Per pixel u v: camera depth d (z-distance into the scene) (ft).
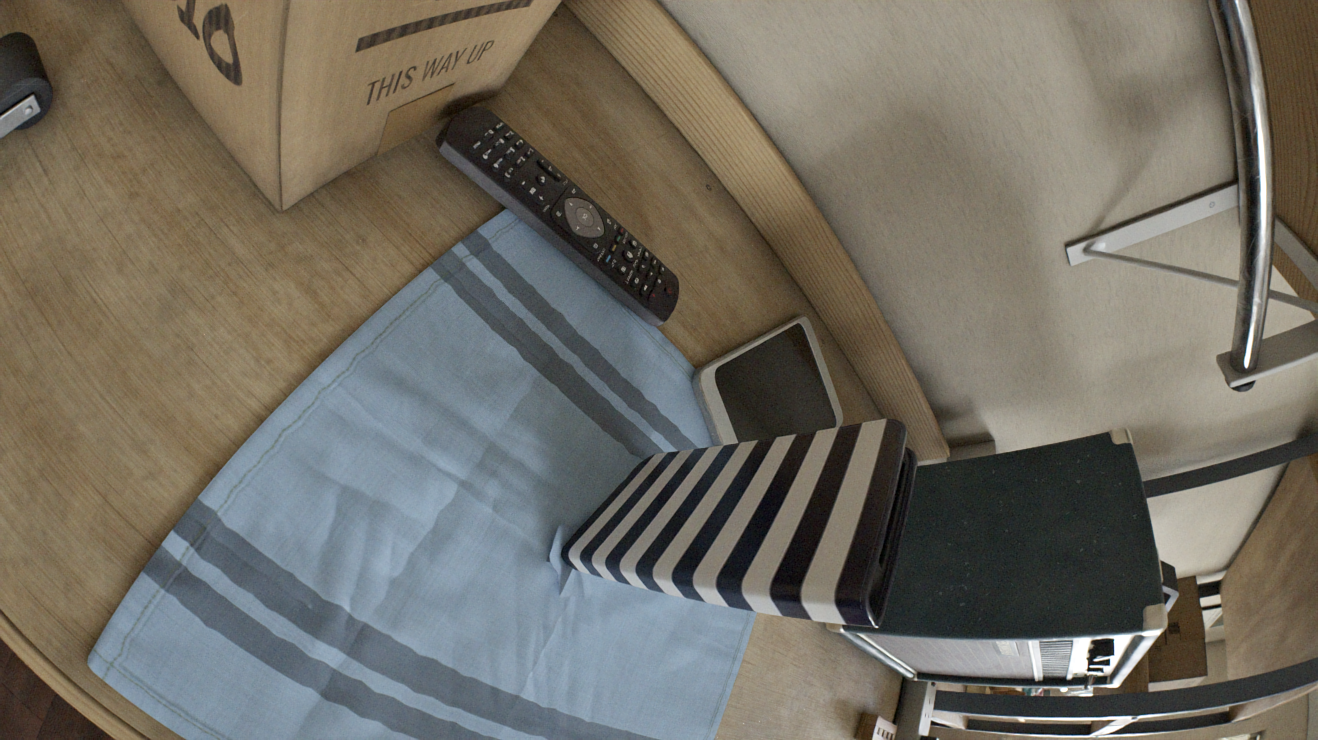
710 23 1.157
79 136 0.294
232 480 0.408
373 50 0.413
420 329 0.651
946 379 1.735
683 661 0.791
